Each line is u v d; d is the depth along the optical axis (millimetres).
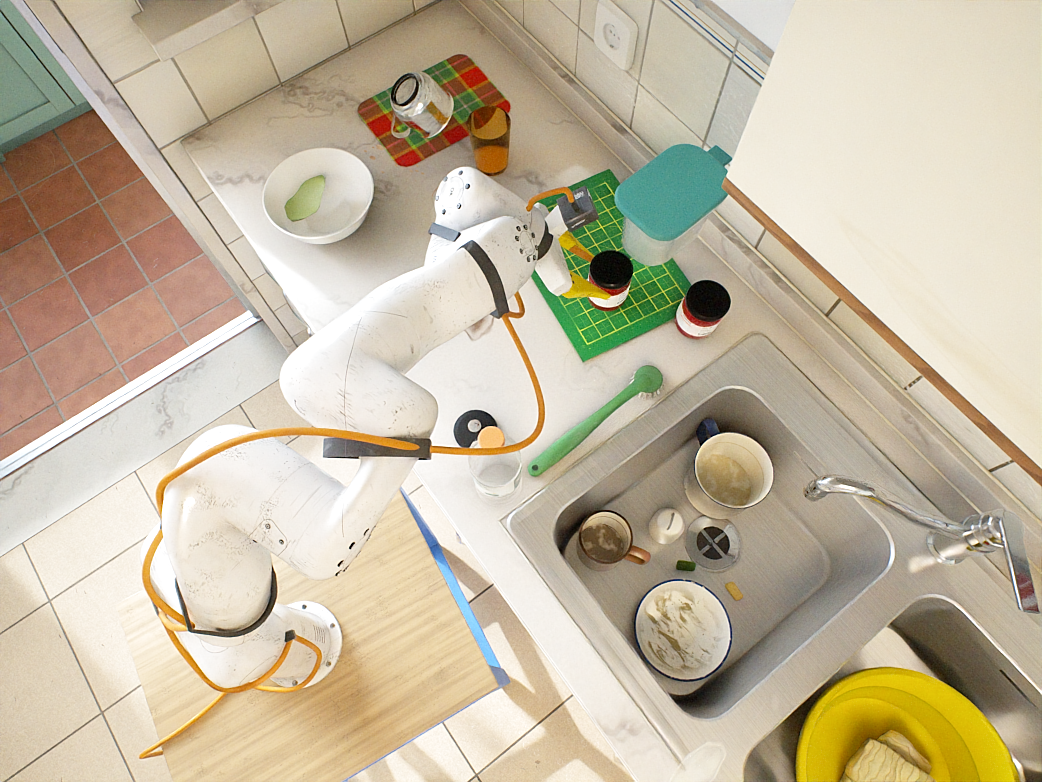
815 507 1083
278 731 1032
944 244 387
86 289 2189
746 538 1136
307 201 1144
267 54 1237
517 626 1785
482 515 987
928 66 336
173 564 616
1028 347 381
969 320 403
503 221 758
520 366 1073
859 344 1015
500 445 809
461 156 1228
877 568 975
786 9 642
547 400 1051
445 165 1221
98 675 1760
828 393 1047
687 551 1128
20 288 2195
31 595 1838
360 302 679
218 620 671
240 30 1172
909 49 339
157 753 1077
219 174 1224
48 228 2280
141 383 2056
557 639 923
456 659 1065
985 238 364
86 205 2311
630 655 911
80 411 2033
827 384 1052
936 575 942
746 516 1149
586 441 1025
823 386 1051
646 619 1074
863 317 474
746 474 1170
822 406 1036
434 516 1896
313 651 989
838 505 1029
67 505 1927
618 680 901
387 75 1303
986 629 915
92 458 1978
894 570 945
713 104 976
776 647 984
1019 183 333
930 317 426
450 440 1030
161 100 1180
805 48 388
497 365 1074
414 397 608
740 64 892
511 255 744
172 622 749
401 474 617
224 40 1168
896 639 1073
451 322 714
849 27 359
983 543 852
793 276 1049
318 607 1088
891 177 391
